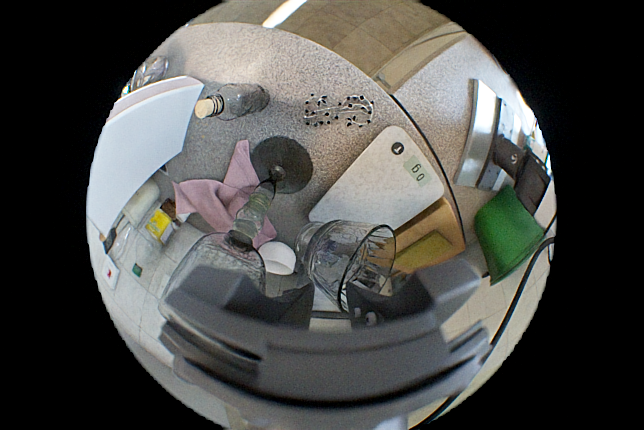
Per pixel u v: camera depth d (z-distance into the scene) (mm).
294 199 253
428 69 70
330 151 182
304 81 114
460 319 219
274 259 311
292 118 150
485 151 109
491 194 172
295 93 125
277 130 162
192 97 93
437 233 249
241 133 163
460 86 65
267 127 159
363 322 59
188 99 89
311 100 132
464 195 197
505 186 137
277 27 286
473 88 53
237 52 69
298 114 146
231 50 63
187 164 195
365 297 65
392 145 148
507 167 71
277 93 124
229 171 198
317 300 287
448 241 286
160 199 284
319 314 258
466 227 269
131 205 132
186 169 204
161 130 80
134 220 147
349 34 348
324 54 86
